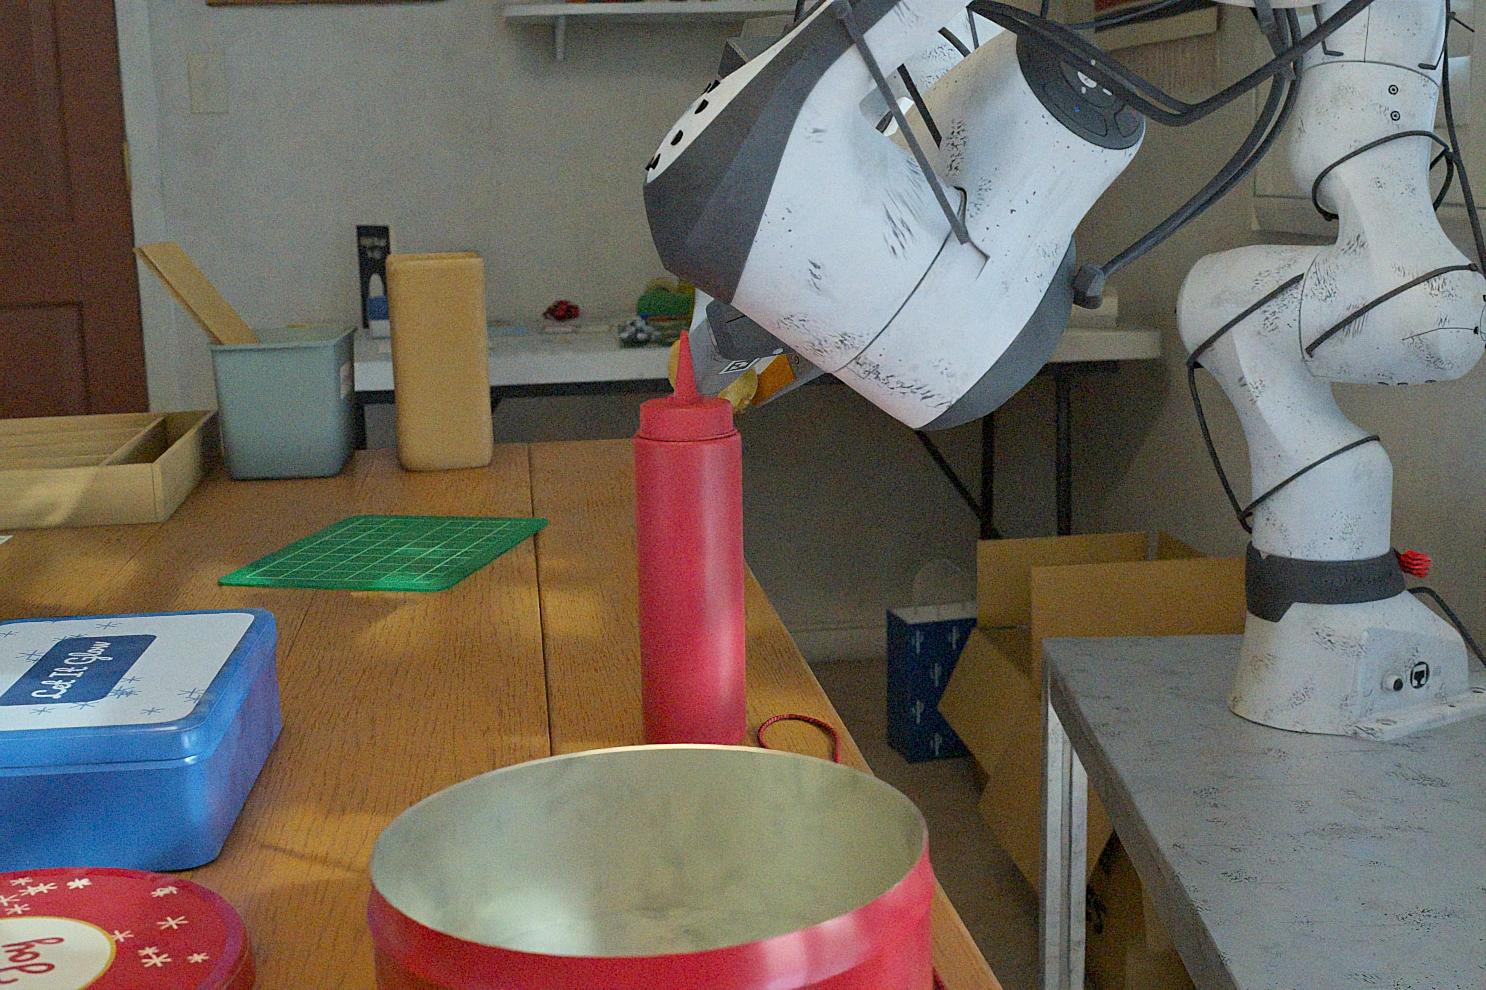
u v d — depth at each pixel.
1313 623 1.419
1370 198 1.366
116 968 0.619
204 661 0.823
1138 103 0.714
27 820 0.726
